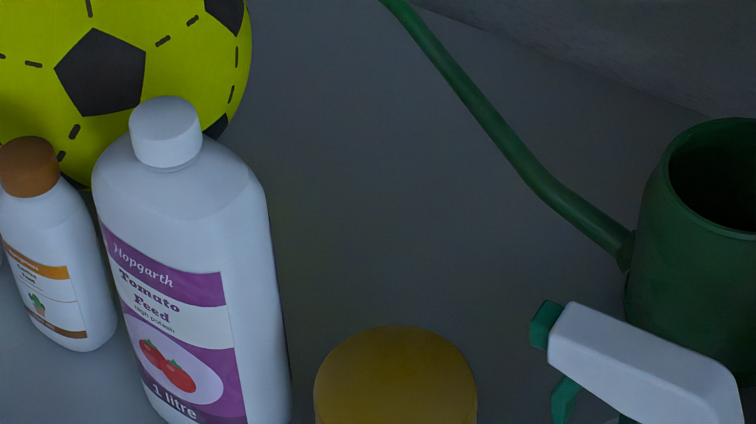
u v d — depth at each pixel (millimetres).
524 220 943
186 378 772
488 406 838
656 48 1067
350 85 1047
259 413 792
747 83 1038
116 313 882
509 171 976
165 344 761
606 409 833
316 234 942
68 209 804
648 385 572
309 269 921
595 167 975
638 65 1089
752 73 1029
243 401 776
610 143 991
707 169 861
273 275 741
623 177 967
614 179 966
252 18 1108
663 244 789
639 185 961
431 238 935
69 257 814
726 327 798
